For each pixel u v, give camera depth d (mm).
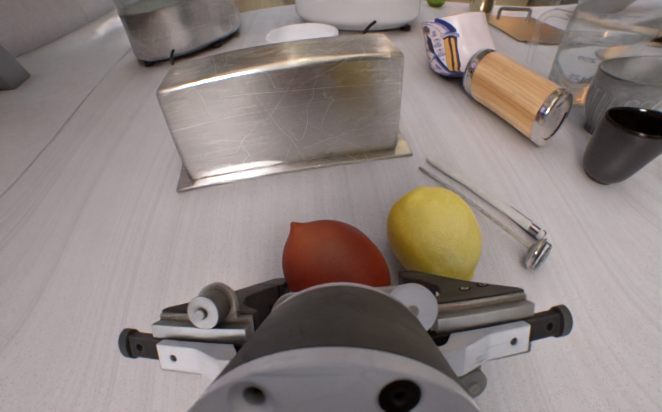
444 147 321
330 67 240
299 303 76
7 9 764
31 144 404
